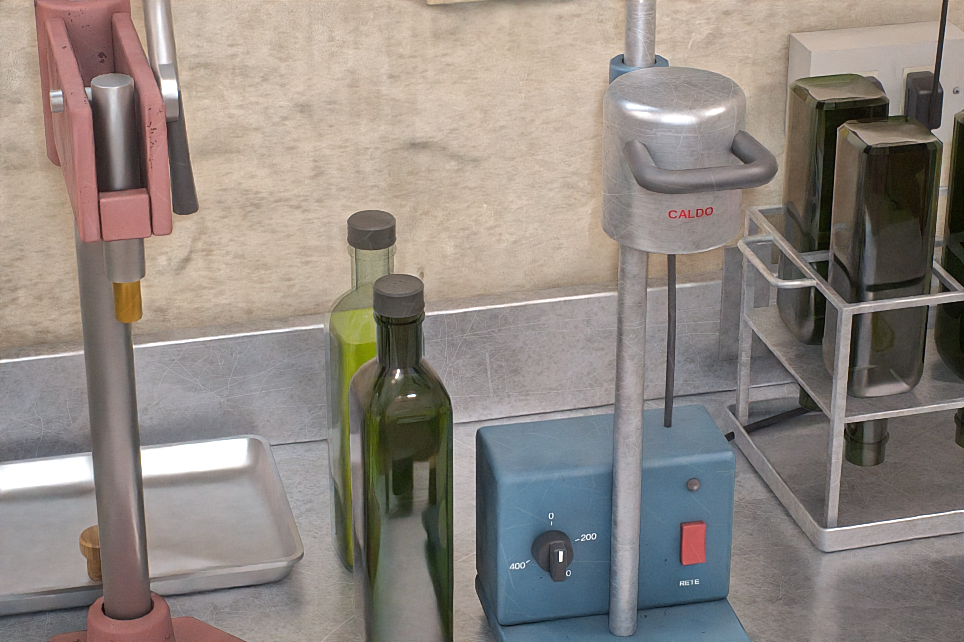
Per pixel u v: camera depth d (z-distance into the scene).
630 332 1.484
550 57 1.812
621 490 1.533
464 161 1.831
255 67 1.758
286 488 1.808
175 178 1.427
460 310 1.857
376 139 1.805
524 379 1.897
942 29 1.792
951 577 1.693
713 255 1.920
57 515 1.769
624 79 1.358
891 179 1.931
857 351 1.779
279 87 1.769
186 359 1.817
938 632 1.630
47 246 1.777
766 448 1.854
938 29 1.859
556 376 1.903
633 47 1.405
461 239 1.858
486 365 1.883
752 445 1.828
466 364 1.878
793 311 1.840
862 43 1.830
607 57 1.823
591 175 1.863
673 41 1.831
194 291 1.821
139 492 1.504
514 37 1.798
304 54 1.763
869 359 1.767
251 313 1.841
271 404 1.850
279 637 1.626
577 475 1.550
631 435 1.515
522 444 1.578
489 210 1.854
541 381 1.901
